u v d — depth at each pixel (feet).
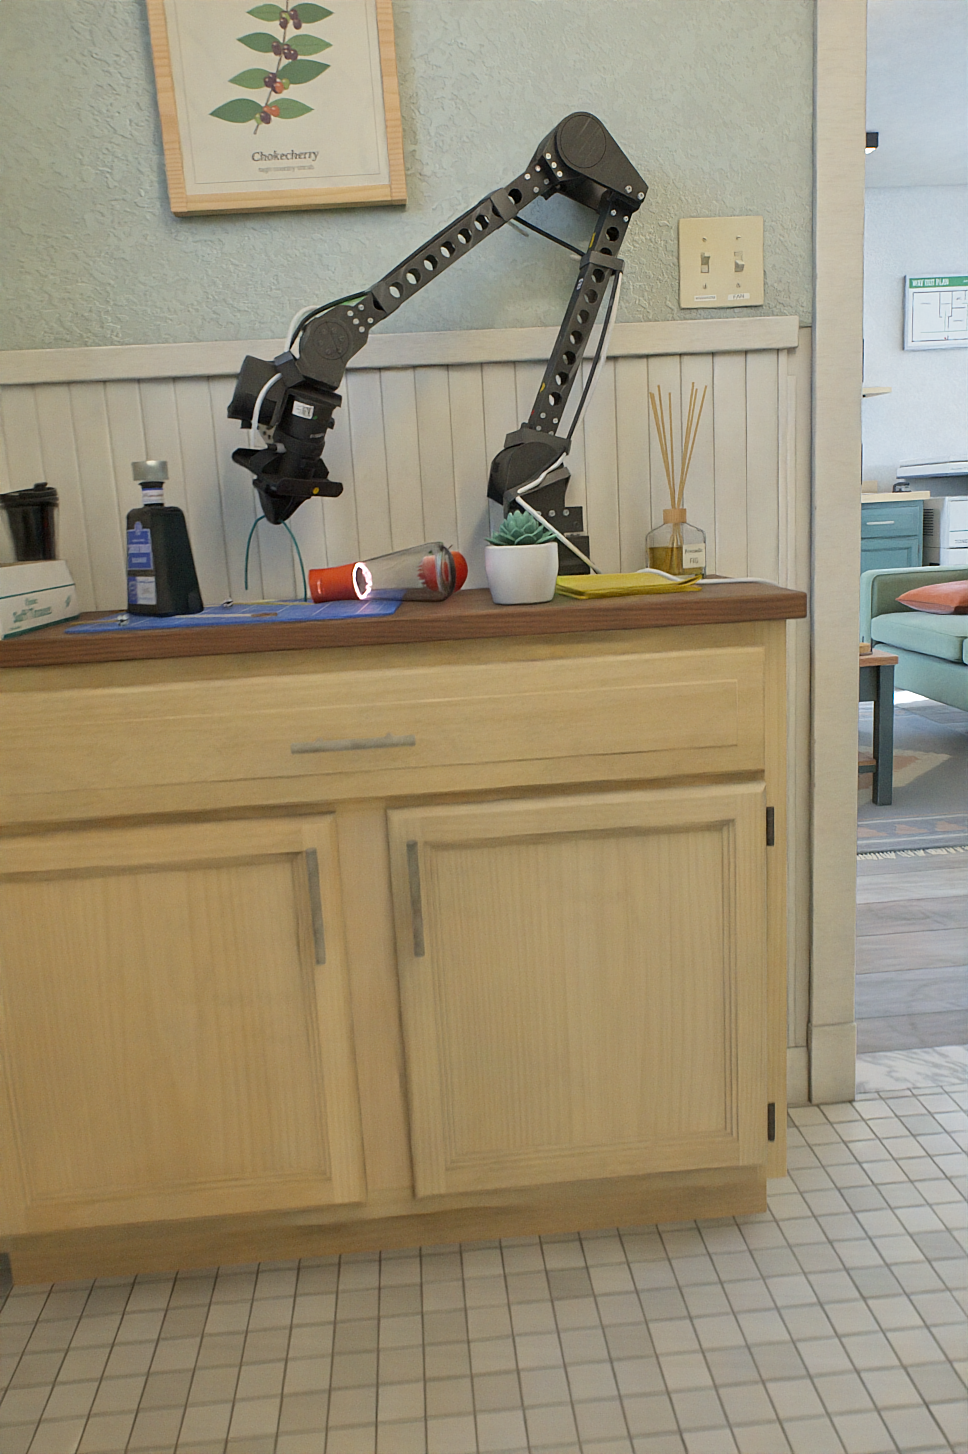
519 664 3.946
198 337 4.748
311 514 4.926
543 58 4.642
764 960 4.224
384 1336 4.192
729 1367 3.951
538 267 4.799
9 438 4.768
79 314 4.694
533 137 4.697
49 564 4.242
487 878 4.101
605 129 4.372
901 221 18.642
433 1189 4.294
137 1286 4.543
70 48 4.499
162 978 4.079
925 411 19.284
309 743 3.811
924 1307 4.187
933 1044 6.144
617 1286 4.391
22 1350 4.225
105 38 4.502
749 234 4.826
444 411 4.888
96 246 4.648
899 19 11.854
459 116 4.660
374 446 4.893
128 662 3.886
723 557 5.105
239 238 4.685
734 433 5.000
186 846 3.959
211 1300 4.442
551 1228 4.720
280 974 4.111
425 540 4.996
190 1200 4.224
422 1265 4.576
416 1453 3.664
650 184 4.769
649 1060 4.294
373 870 4.100
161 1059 4.139
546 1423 3.754
